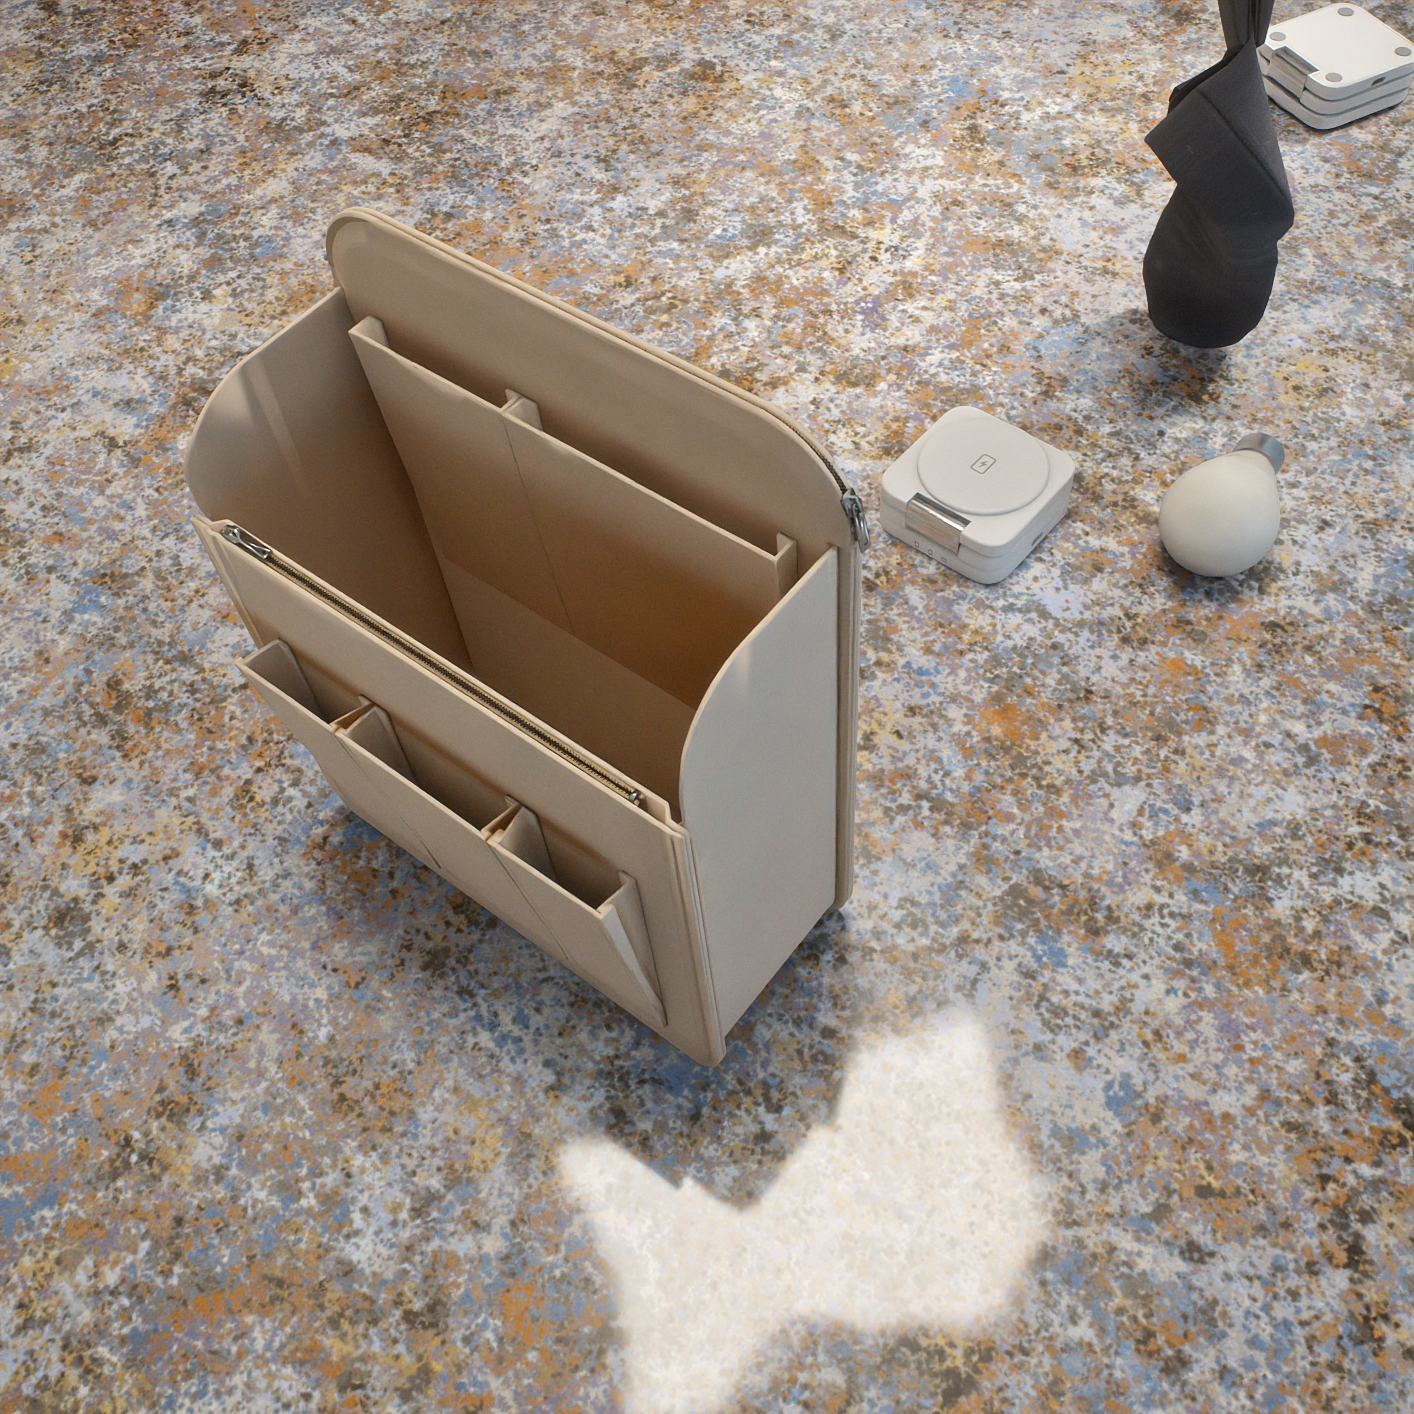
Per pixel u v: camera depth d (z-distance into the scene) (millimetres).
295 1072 649
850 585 477
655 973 580
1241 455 767
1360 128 992
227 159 1052
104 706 773
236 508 569
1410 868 672
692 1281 587
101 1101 646
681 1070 638
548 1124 628
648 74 1082
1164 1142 607
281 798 733
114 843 724
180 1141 634
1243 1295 571
